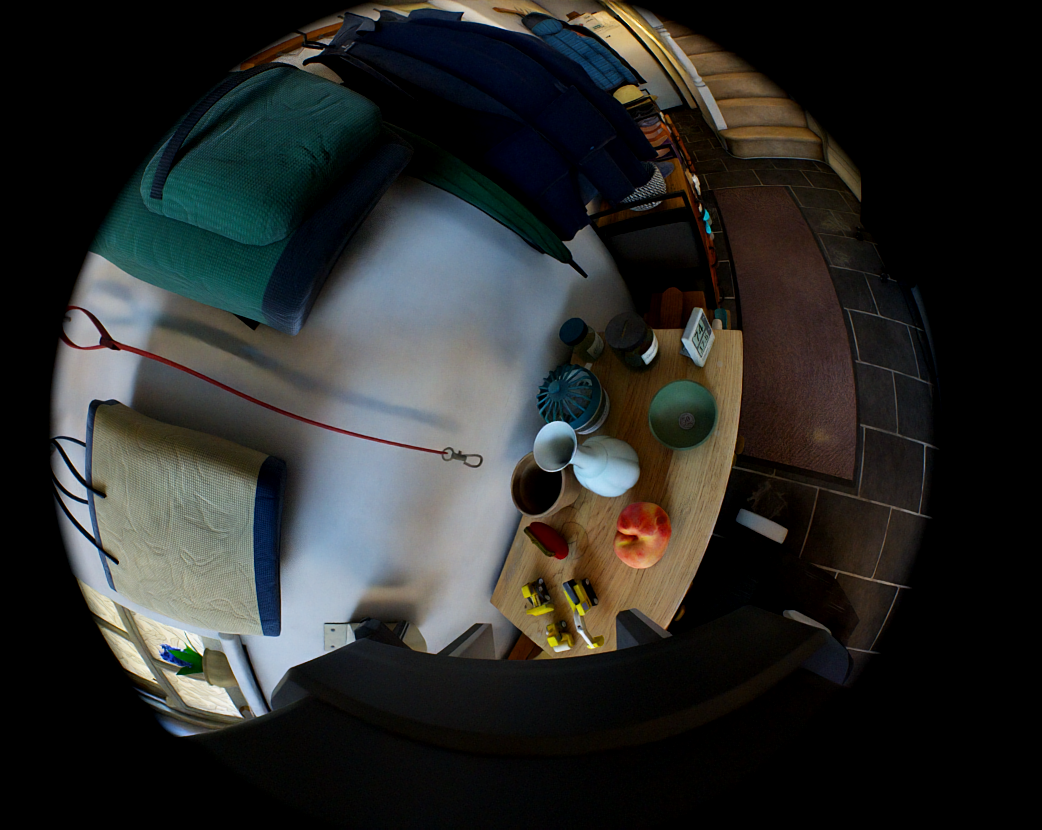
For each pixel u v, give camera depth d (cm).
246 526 15.9
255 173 5.0
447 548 44.7
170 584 8.0
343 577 32.3
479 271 39.0
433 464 40.3
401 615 40.0
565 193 37.0
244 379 20.9
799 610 23.7
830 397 37.1
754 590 38.5
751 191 53.5
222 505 14.3
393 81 12.1
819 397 41.3
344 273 26.3
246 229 7.2
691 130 76.0
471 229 36.1
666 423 35.2
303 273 12.4
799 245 39.6
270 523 17.6
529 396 51.4
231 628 12.7
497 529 52.2
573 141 26.5
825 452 37.4
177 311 12.1
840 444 32.2
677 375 35.6
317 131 5.9
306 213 10.2
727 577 46.3
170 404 13.8
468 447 44.1
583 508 43.0
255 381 22.0
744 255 66.4
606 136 24.8
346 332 28.5
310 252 12.0
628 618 6.8
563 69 12.1
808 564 27.6
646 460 36.8
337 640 31.1
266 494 17.5
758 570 38.6
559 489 47.1
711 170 72.6
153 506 8.2
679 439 32.7
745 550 44.0
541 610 39.4
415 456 38.1
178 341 13.3
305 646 27.1
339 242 13.7
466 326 39.7
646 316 78.2
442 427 40.3
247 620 14.4
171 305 11.2
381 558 36.4
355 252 26.3
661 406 35.9
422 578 42.1
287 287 12.2
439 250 33.8
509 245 41.7
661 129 36.6
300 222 10.3
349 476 31.9
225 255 7.8
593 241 58.7
